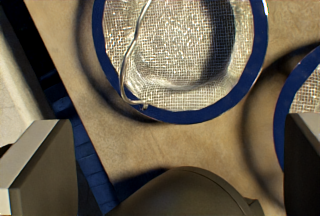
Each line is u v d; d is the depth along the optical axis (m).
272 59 0.314
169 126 0.356
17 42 0.520
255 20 0.290
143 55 0.347
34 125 0.104
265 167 0.331
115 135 0.377
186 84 0.337
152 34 0.346
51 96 1.170
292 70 0.288
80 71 0.378
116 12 0.332
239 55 0.323
